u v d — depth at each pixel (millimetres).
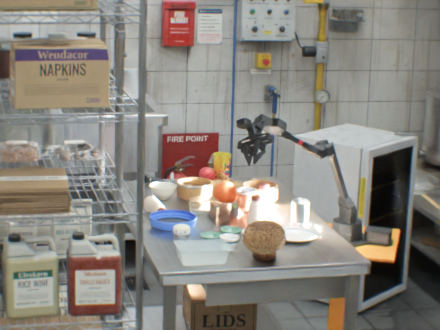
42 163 5676
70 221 4192
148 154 5806
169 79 6437
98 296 3602
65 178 3583
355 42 6669
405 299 5574
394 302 5527
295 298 3769
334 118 6753
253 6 6323
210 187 4383
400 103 6840
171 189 4331
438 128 6479
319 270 3630
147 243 3795
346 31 6638
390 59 6753
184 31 6317
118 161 3960
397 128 6876
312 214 4224
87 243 3569
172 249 3739
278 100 6635
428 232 6186
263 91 6598
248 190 4225
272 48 6548
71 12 6201
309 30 6578
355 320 3740
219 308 4345
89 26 6246
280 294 3751
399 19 6704
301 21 6552
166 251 3715
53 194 3470
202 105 6525
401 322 5254
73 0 3423
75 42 3549
